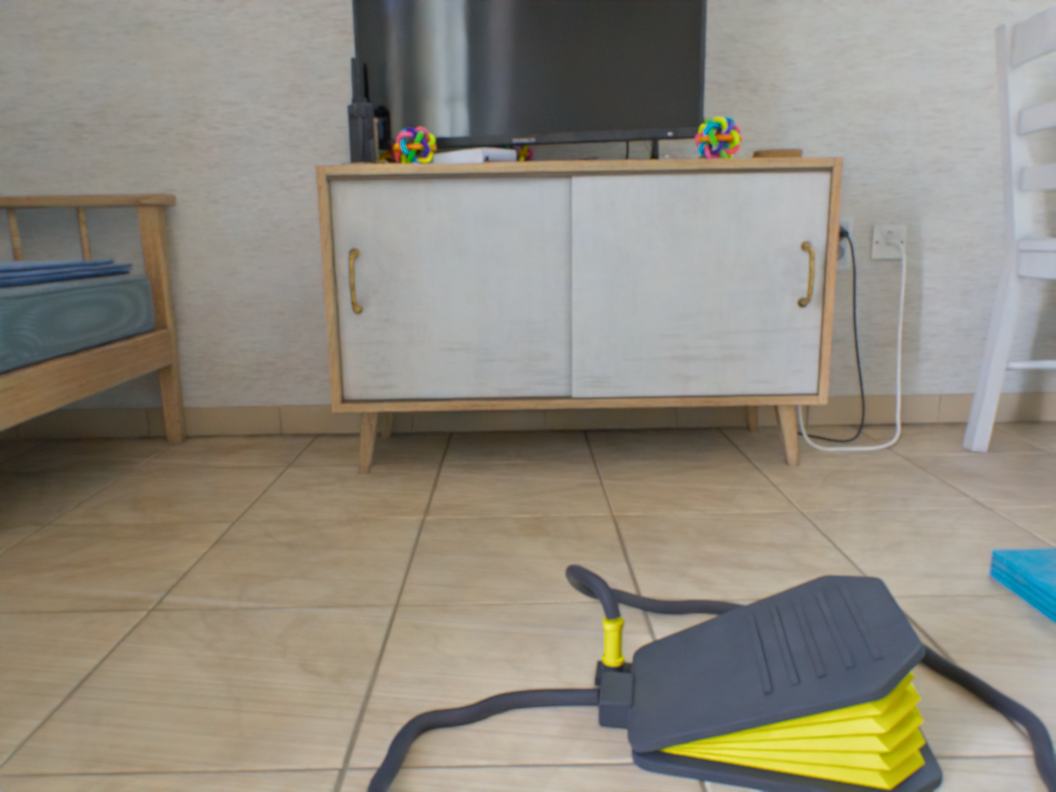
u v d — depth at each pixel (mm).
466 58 1649
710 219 1540
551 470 1673
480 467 1702
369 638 996
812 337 1591
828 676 708
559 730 807
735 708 723
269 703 862
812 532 1314
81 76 1826
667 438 1909
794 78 1837
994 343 1704
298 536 1333
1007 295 1681
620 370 1602
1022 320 1961
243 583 1158
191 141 1857
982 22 1815
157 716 842
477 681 897
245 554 1262
